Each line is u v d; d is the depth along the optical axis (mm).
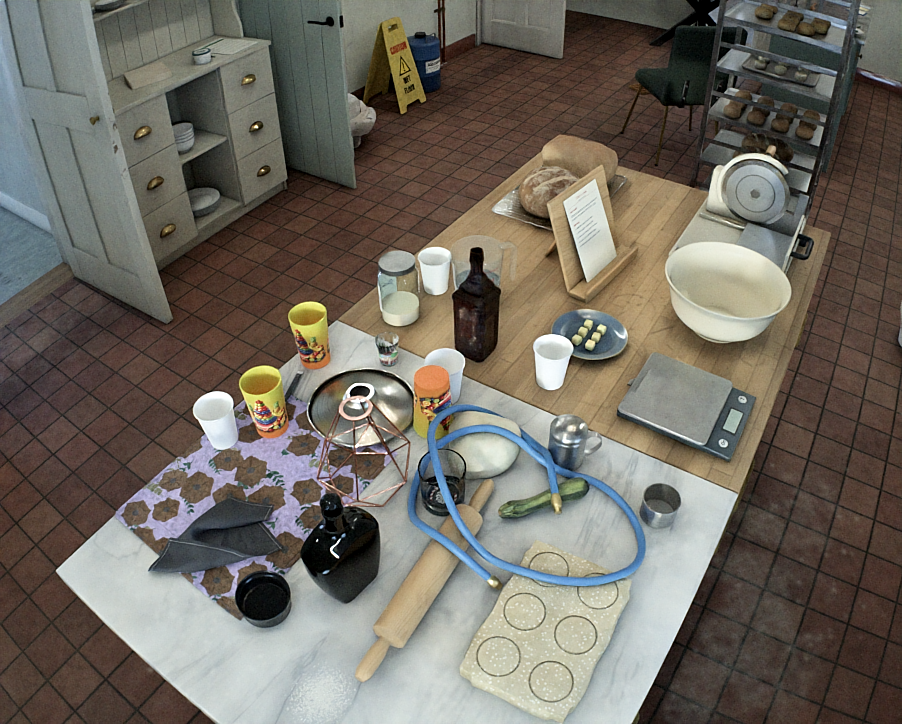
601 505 1227
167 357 2884
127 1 2879
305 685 978
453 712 950
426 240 3516
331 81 3542
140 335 2996
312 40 3450
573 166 2013
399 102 4677
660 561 1135
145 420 2609
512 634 1012
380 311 1647
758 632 1923
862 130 4693
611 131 4493
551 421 1381
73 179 2779
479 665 976
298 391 1451
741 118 3087
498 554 1156
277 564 1136
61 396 2705
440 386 1279
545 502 1208
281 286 3247
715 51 2857
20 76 2571
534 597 1059
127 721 1709
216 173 3662
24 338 2994
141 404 2674
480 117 4661
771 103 3162
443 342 1562
